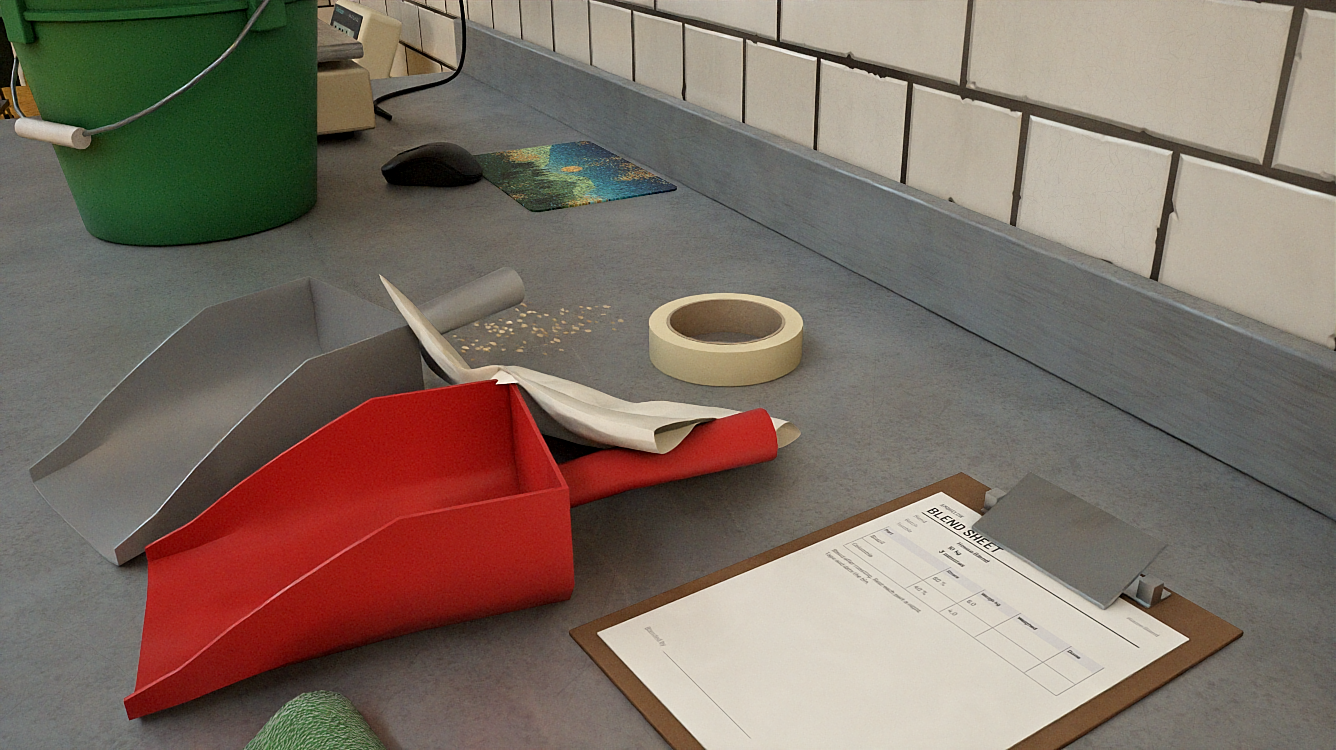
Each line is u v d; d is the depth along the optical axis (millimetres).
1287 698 447
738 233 1000
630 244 976
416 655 481
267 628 442
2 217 1085
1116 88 667
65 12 874
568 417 528
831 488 602
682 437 529
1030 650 472
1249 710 441
